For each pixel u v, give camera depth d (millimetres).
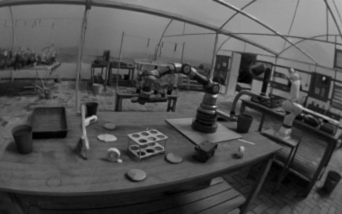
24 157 527
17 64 3069
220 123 1389
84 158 662
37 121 853
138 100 1008
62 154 642
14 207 383
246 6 3204
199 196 1283
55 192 436
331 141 1309
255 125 4158
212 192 1343
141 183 594
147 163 728
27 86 4354
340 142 3281
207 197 1292
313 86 4208
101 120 1085
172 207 1138
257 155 911
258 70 750
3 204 787
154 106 4515
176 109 4555
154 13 3228
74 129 888
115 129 998
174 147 908
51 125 857
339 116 3130
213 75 8419
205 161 794
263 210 1392
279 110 2164
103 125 1019
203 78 1060
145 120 1219
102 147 781
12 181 381
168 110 4161
